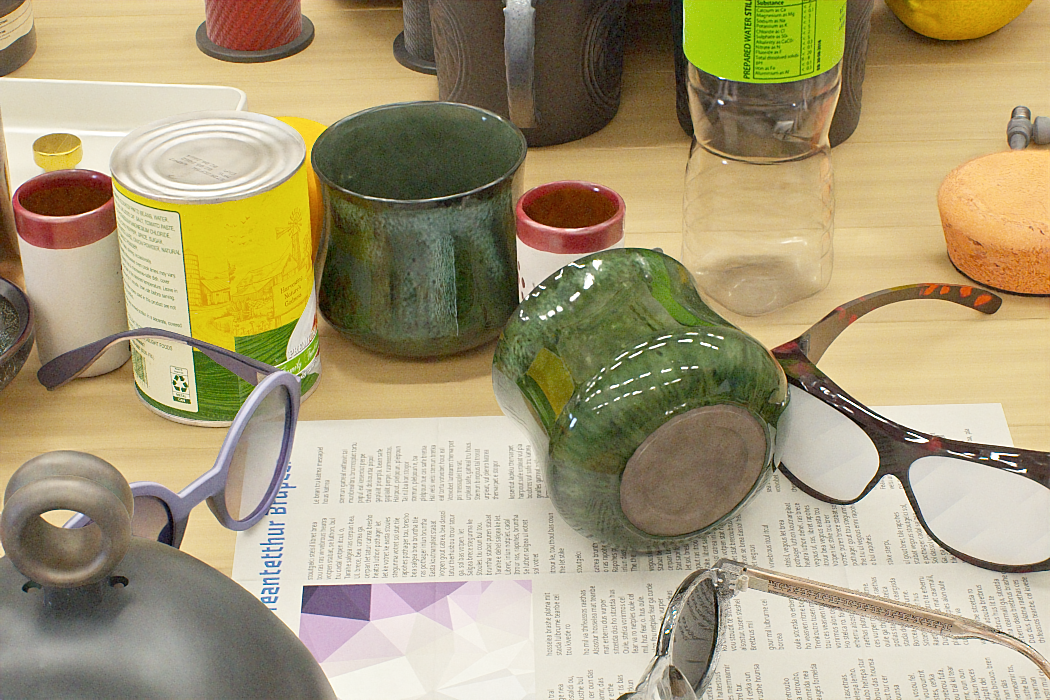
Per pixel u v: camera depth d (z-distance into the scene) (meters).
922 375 1.101
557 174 1.251
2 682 0.747
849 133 1.271
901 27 1.376
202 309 1.050
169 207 1.029
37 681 0.745
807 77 1.077
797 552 1.000
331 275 1.101
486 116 1.128
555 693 0.934
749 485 0.978
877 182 1.239
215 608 0.776
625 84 1.328
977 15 1.327
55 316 1.094
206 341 1.057
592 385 0.945
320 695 0.801
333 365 1.116
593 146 1.274
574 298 0.981
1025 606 0.970
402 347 1.097
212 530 1.020
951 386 1.094
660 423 0.944
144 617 0.760
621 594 0.980
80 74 1.349
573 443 0.949
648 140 1.278
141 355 1.079
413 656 0.952
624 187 1.240
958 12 1.324
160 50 1.370
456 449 1.061
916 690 0.931
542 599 0.979
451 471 1.048
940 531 0.993
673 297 0.977
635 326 0.957
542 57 1.244
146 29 1.391
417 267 1.081
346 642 0.960
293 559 1.002
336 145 1.121
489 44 1.244
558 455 0.954
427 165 1.149
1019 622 0.962
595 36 1.250
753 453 0.969
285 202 1.044
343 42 1.374
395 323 1.091
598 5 1.242
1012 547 0.979
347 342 1.131
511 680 0.940
